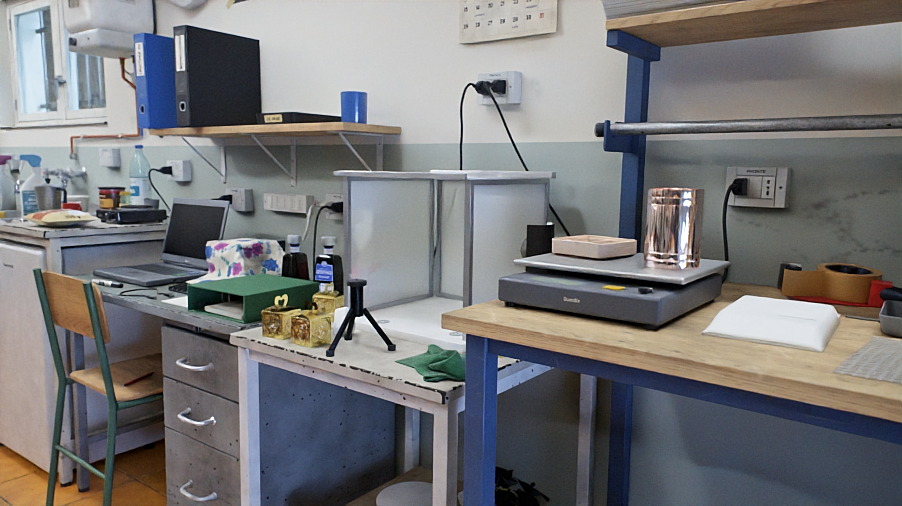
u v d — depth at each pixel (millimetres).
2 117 3788
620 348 880
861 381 754
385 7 1992
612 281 1092
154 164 2857
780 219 1391
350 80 2108
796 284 1210
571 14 1632
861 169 1298
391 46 1992
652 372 906
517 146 1758
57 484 2371
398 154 2014
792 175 1370
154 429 2639
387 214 1703
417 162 1971
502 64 1763
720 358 834
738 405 842
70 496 2287
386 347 1411
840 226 1327
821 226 1347
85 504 2235
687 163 1495
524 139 1743
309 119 1981
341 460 1907
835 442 1368
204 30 2170
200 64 2168
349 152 2140
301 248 2326
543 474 1802
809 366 807
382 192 1681
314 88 2212
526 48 1715
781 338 902
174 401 1833
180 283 2033
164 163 2809
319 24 2169
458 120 1867
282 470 1737
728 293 1277
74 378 2133
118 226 2409
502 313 1069
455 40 1848
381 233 1691
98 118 3255
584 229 1662
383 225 1695
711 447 1521
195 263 2294
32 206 2813
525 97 1730
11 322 2441
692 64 1469
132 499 2268
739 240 1443
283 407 1720
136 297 1899
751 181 1385
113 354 2483
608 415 1668
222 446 1710
